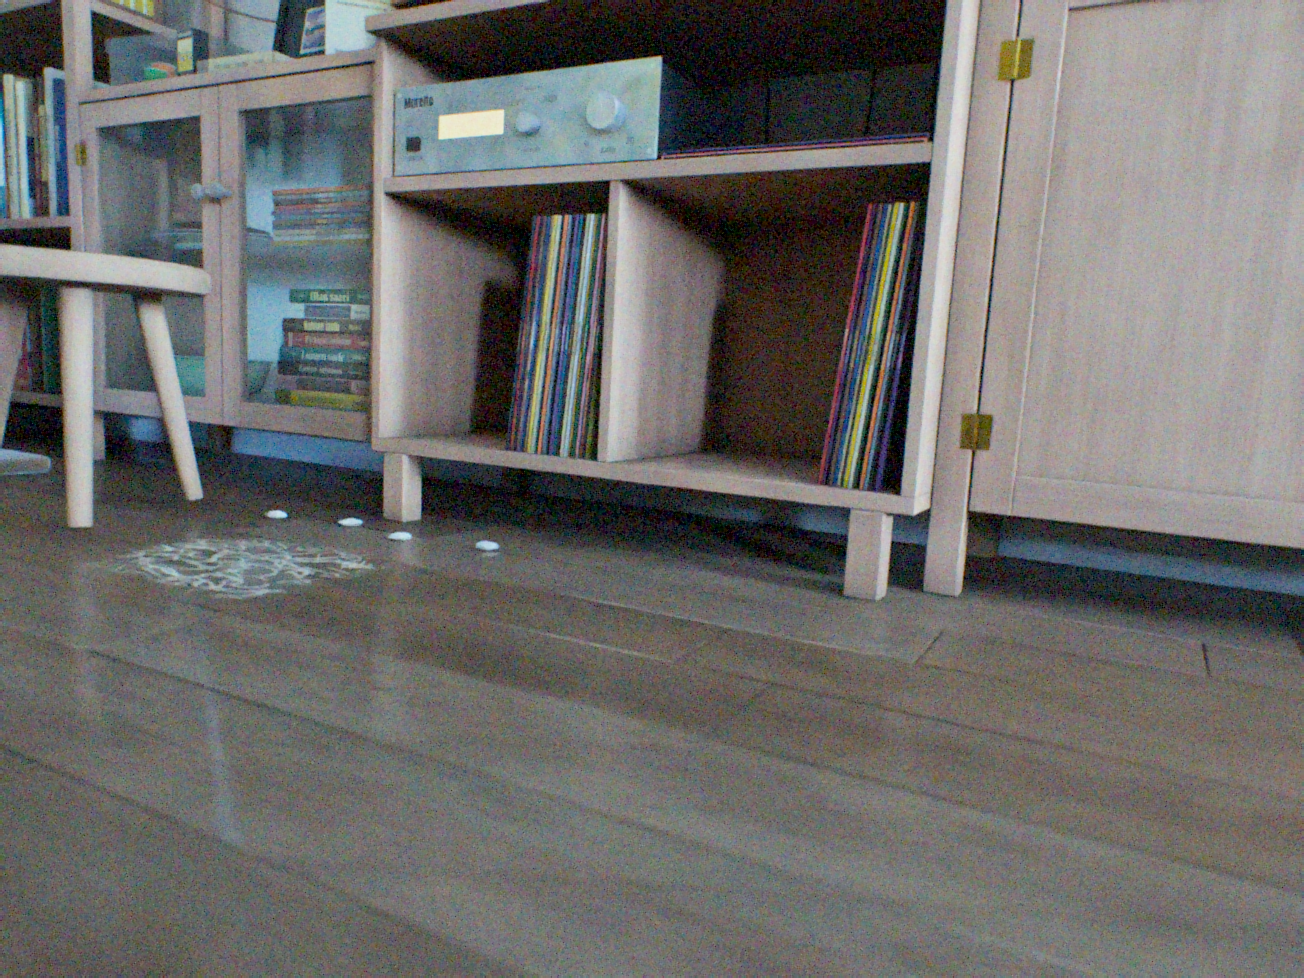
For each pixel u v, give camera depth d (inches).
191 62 63.73
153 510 52.91
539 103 47.12
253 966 14.47
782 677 29.59
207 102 62.35
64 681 25.97
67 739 22.25
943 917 16.80
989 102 39.24
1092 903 17.54
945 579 42.08
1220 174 35.82
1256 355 35.83
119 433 91.60
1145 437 37.91
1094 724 26.95
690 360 53.54
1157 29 36.33
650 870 17.82
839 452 41.36
